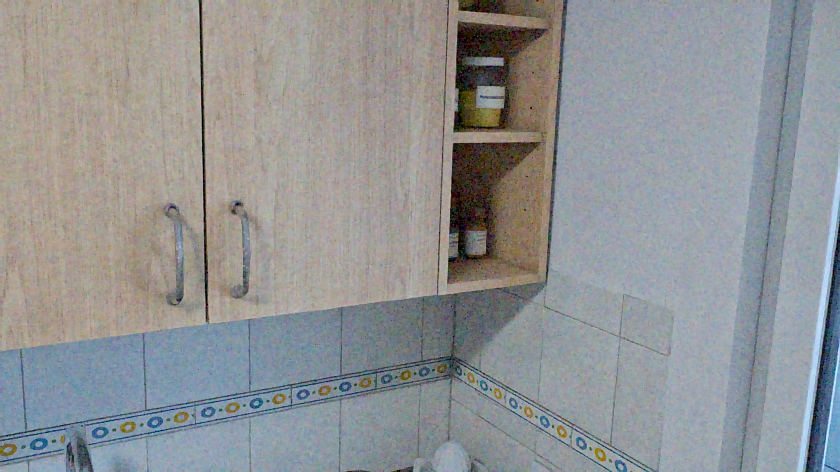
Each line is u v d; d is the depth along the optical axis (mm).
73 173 1009
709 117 1144
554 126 1407
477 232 1537
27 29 953
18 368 1318
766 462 1138
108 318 1064
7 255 986
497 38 1508
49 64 972
